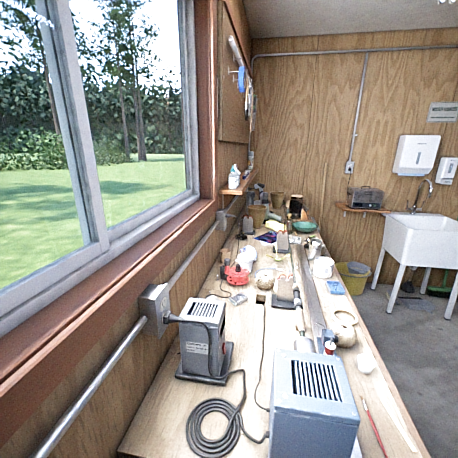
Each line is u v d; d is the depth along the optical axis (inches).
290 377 18.39
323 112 93.83
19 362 11.58
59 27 15.55
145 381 24.39
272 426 17.15
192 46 38.40
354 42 85.44
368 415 22.54
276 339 31.51
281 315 35.98
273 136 99.53
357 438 20.91
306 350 21.80
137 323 21.02
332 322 34.66
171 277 28.59
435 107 87.39
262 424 21.89
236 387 25.21
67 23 15.94
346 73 88.67
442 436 52.98
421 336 80.95
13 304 13.67
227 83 48.98
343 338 29.38
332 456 17.02
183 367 25.72
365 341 31.34
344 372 18.85
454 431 53.94
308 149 98.88
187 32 37.91
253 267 50.07
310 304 37.50
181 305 33.47
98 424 17.60
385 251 106.75
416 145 87.78
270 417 19.85
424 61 83.89
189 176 44.06
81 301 16.00
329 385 17.86
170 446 20.22
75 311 15.04
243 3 67.91
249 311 36.78
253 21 77.69
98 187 19.74
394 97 88.55
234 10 56.33
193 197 43.68
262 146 101.46
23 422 11.37
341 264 108.57
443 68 83.63
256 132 100.13
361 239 106.84
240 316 35.68
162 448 20.08
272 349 29.96
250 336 31.96
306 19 76.12
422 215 95.66
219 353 24.58
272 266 50.57
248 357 28.79
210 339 23.55
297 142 98.74
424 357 72.87
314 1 66.62
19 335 13.11
